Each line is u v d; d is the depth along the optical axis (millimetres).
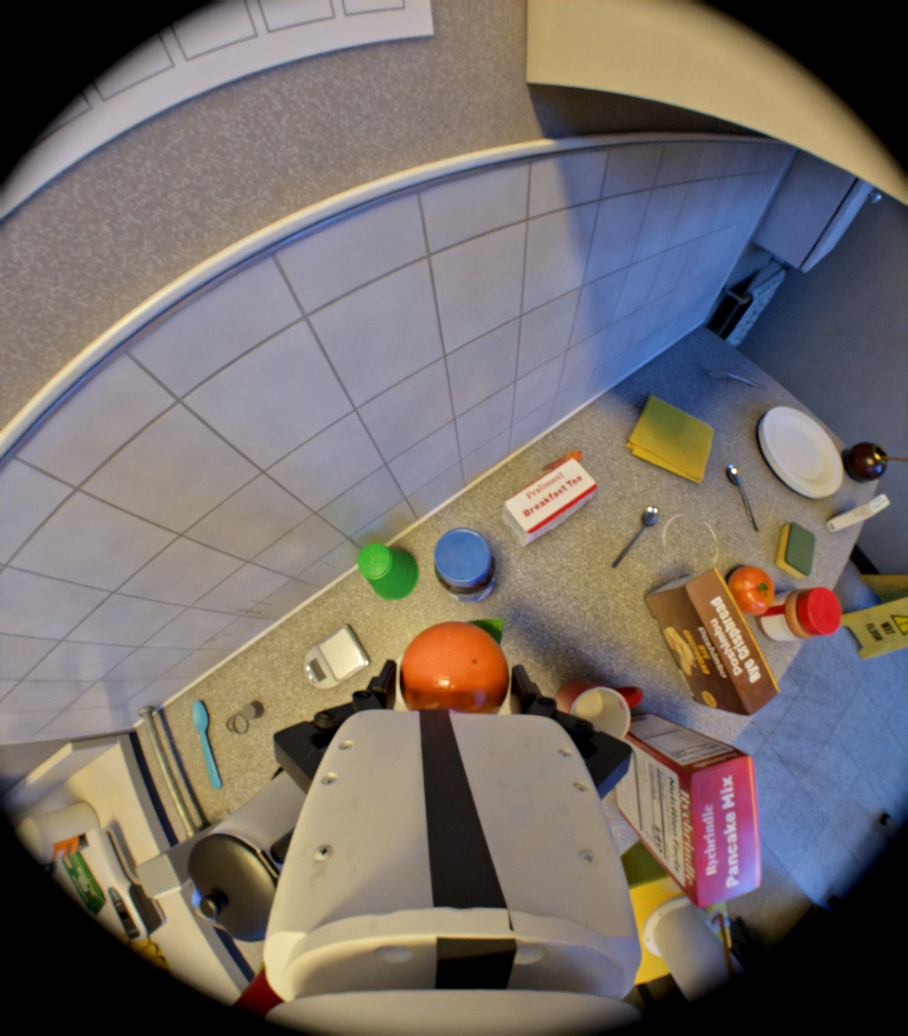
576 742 131
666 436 567
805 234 428
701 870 166
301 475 295
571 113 165
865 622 965
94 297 105
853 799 741
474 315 277
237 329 164
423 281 219
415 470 421
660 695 405
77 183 69
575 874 52
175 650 357
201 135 87
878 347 723
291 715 436
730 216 385
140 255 108
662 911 312
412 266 204
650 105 180
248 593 380
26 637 175
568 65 111
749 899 674
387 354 254
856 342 789
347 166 136
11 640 164
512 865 54
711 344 679
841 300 761
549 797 78
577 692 353
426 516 552
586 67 106
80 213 77
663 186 262
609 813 345
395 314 228
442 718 123
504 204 201
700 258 441
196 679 458
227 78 74
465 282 242
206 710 441
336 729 134
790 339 1022
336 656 457
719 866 164
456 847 53
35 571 156
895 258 526
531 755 99
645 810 268
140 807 363
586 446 585
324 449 290
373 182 146
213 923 165
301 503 325
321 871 51
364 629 487
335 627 491
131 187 85
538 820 69
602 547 507
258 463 251
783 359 1098
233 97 82
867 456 444
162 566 251
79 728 314
